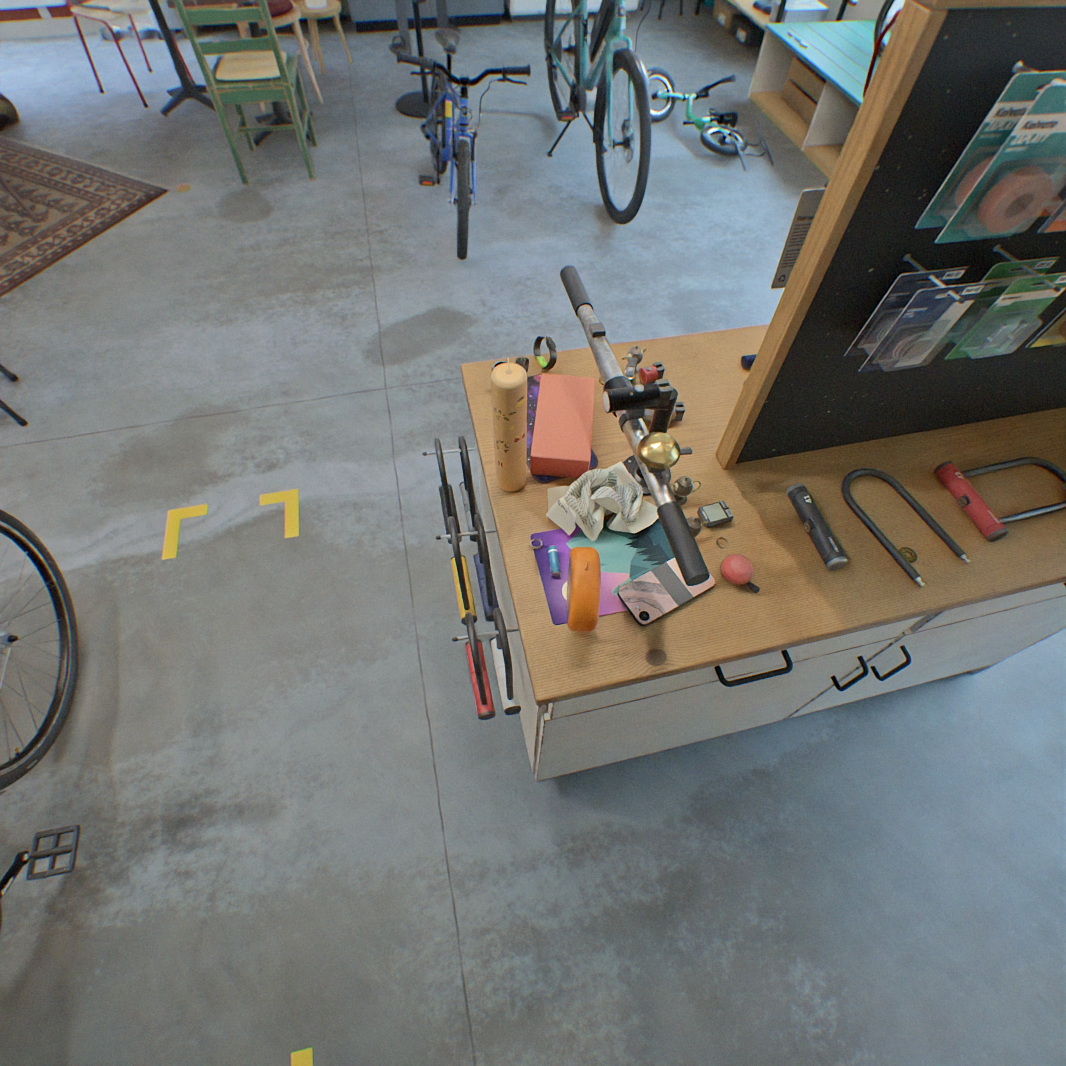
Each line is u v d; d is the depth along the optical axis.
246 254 2.837
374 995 1.315
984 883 1.465
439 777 1.577
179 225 2.965
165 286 2.690
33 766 1.454
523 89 3.950
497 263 2.839
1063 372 1.055
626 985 1.339
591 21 4.719
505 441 0.903
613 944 1.382
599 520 0.936
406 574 1.909
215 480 2.092
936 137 0.611
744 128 3.724
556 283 2.764
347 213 3.052
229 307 2.616
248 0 2.781
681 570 0.703
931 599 0.922
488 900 1.425
